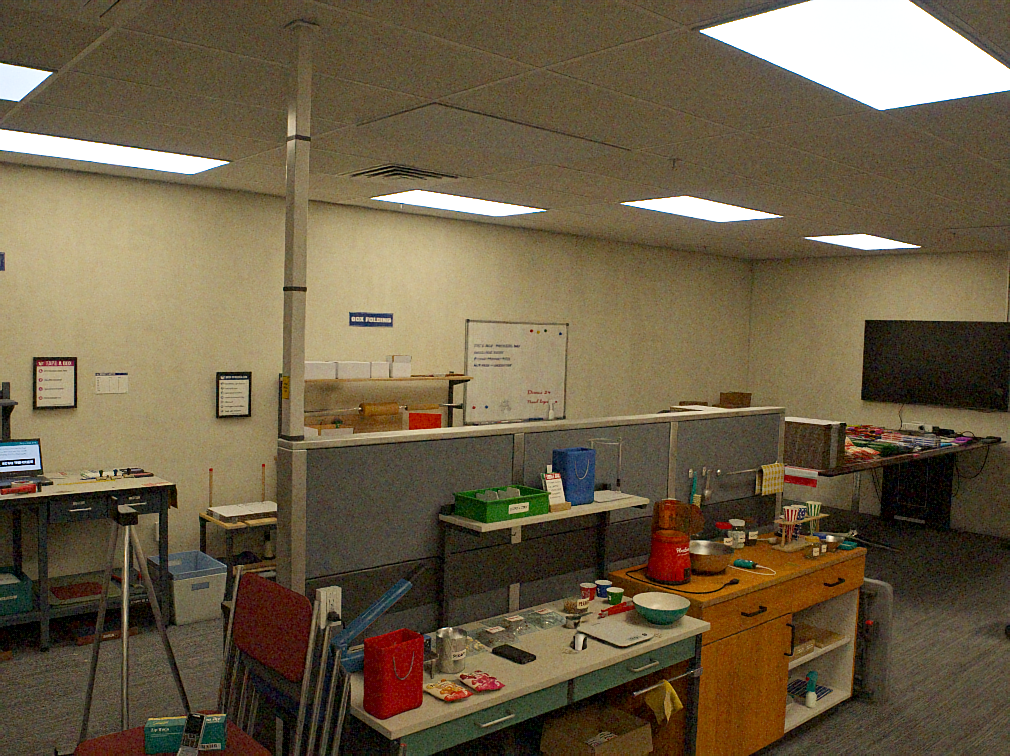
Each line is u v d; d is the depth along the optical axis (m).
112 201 5.336
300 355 2.611
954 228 6.573
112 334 5.386
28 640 4.714
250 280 5.980
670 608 3.212
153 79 3.181
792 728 3.756
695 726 3.164
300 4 2.402
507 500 2.881
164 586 4.994
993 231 6.618
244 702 2.456
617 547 3.598
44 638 4.565
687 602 3.163
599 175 4.946
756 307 9.979
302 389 2.622
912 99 3.104
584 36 2.613
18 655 4.493
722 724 3.351
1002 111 3.231
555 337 7.946
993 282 8.029
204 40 2.726
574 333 8.130
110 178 5.318
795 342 9.610
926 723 4.016
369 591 2.797
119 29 2.618
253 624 2.323
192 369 5.744
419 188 5.602
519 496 2.926
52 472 5.194
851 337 9.114
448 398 7.158
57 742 3.577
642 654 2.932
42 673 4.280
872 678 4.195
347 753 2.242
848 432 7.699
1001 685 4.472
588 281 8.214
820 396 9.391
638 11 2.389
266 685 2.364
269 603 2.280
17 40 2.728
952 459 8.293
